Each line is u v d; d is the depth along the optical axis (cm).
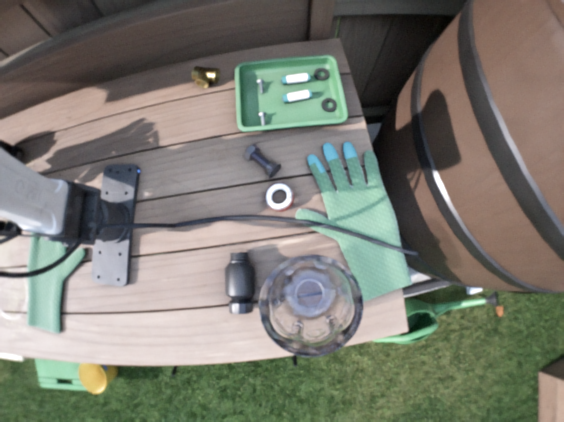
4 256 41.5
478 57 26.6
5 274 18.0
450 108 32.8
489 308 115.6
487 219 31.4
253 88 47.5
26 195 19.8
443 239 42.8
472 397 106.3
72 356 37.3
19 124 48.5
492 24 23.9
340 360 114.9
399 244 39.8
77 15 44.0
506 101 23.5
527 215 25.1
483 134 27.5
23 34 42.7
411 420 104.5
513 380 106.5
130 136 46.4
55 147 46.6
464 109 30.1
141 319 39.0
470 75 27.9
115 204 40.3
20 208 19.2
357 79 86.5
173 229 42.3
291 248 41.3
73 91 52.3
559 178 20.2
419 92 41.1
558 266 25.4
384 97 100.0
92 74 49.3
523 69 20.7
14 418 102.4
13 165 17.7
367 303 39.1
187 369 114.7
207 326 38.8
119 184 43.2
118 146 46.0
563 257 23.4
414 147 42.9
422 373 111.5
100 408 108.3
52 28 44.5
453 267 46.4
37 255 40.7
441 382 108.8
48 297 39.0
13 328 38.1
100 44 42.6
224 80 48.4
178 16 41.6
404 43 70.7
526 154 22.9
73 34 45.7
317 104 46.4
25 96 48.2
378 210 41.3
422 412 106.4
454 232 38.4
